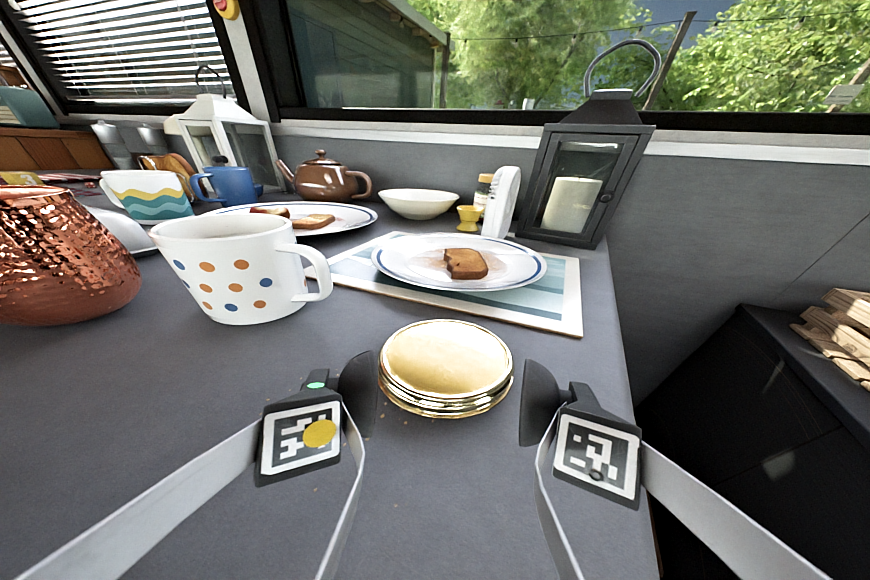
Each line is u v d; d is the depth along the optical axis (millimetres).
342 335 217
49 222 172
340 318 238
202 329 215
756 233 477
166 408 152
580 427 77
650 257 562
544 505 51
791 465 355
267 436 70
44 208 171
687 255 535
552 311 259
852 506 286
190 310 237
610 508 120
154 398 157
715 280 541
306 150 727
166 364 181
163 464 126
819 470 325
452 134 567
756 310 520
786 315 508
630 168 372
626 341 692
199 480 54
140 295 255
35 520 106
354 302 263
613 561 104
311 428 75
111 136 812
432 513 115
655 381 727
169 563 97
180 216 458
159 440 136
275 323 227
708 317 585
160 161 541
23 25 894
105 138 809
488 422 154
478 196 536
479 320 247
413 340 193
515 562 102
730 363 520
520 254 362
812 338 434
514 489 124
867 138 376
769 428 401
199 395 161
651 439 671
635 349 695
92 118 994
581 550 106
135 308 236
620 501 67
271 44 619
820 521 306
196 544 102
